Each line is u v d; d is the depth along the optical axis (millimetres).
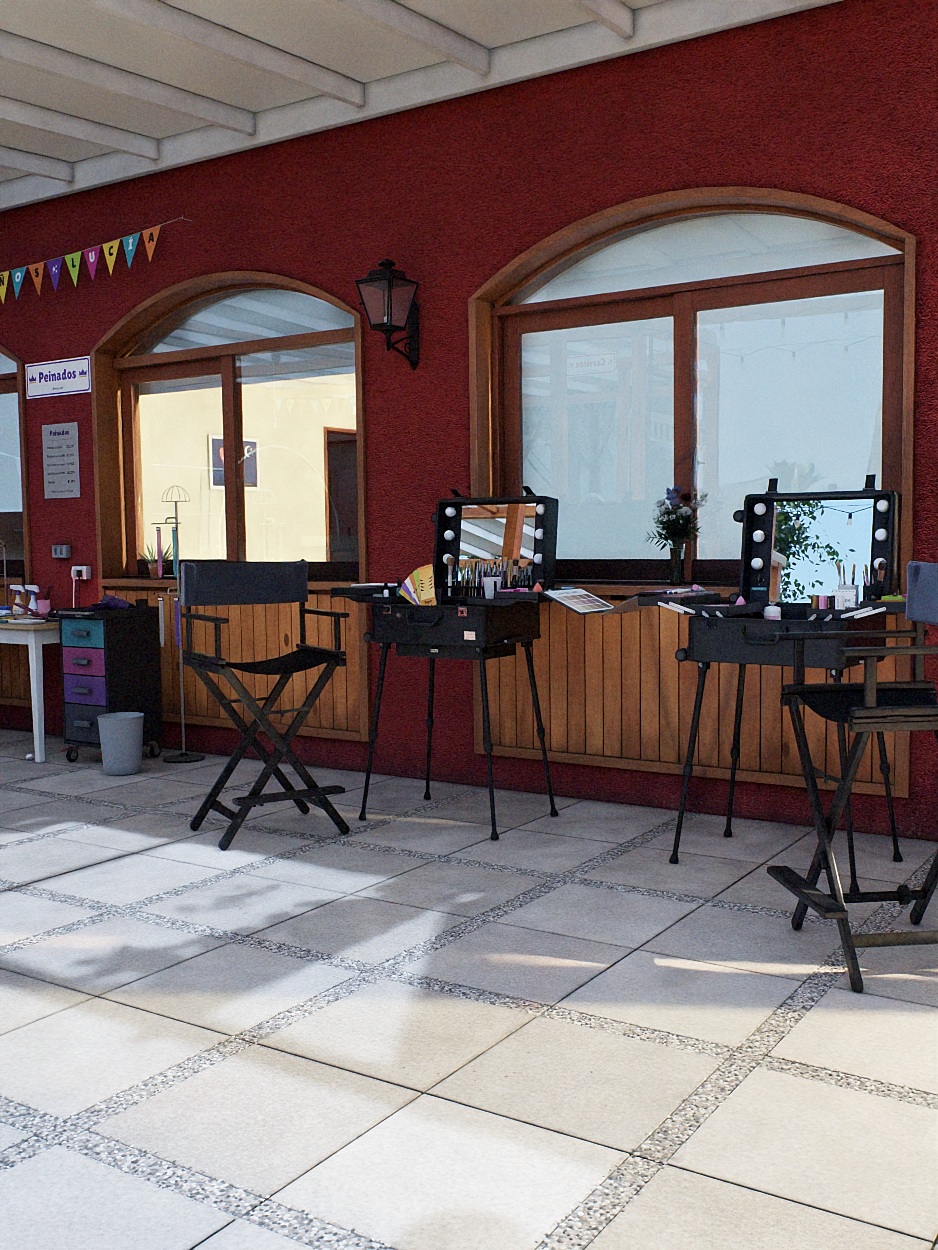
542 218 5468
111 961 3494
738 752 4751
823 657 4084
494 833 4820
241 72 5671
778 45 4836
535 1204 2198
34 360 7453
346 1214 2174
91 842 4879
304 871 4414
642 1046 2868
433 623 4905
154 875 4386
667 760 5301
